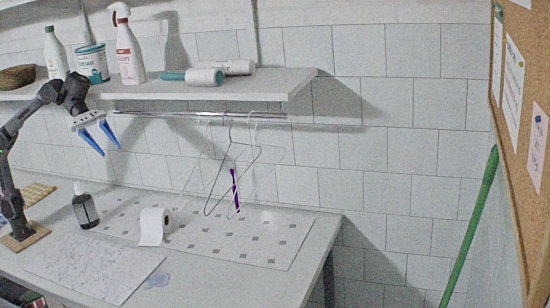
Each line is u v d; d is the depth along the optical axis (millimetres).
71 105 1206
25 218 1433
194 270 1221
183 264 1251
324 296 1531
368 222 1402
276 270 1187
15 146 2024
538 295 377
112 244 1371
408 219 1341
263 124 1404
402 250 1396
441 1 1054
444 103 1154
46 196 1755
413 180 1282
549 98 406
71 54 1612
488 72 1073
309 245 1279
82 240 1406
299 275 1157
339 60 1223
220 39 1339
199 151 1552
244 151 1476
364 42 1174
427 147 1224
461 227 1280
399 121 1226
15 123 1251
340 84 1251
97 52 1331
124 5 1213
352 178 1360
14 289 2080
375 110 1241
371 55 1181
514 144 615
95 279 1202
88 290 1156
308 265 1192
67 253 1337
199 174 1596
